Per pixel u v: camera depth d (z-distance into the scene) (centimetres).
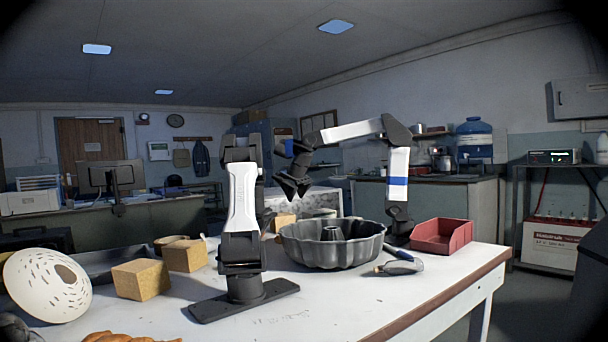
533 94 199.7
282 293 54.5
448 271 61.9
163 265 59.2
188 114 487.5
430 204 220.5
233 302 50.9
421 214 227.5
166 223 226.0
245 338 41.5
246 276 51.3
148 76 311.2
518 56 202.2
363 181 285.0
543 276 183.6
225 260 52.1
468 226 79.0
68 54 223.3
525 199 214.6
